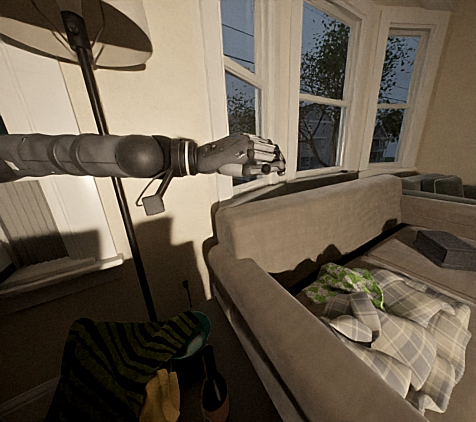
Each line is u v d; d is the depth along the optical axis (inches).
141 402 16.12
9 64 19.38
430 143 92.17
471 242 44.77
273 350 16.89
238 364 20.42
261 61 50.42
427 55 79.01
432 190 64.22
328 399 12.54
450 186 64.77
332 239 40.83
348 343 17.72
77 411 15.07
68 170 11.32
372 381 13.02
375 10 71.46
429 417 16.51
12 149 11.16
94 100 17.74
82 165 10.74
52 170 11.63
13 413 26.83
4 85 20.25
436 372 18.01
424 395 15.24
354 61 74.57
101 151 10.28
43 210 25.26
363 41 70.90
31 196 24.45
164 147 10.86
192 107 30.74
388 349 19.79
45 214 25.49
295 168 66.83
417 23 74.11
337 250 41.93
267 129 54.68
